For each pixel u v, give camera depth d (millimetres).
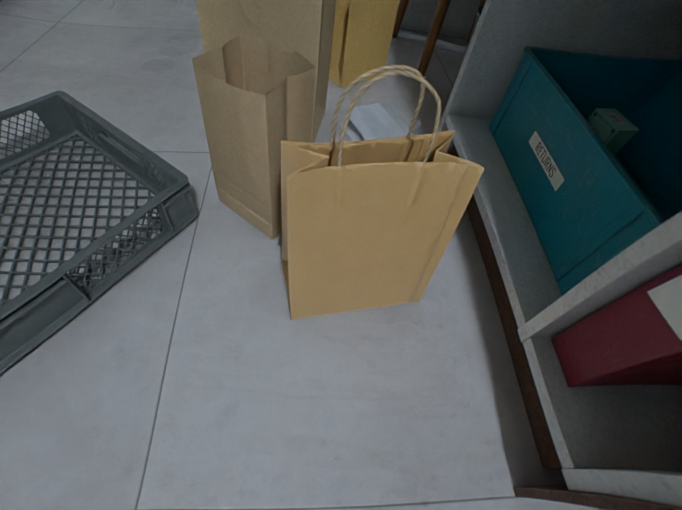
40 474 367
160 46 952
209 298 515
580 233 413
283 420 427
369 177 351
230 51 450
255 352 475
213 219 601
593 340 339
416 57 1038
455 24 1147
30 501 354
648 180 592
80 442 387
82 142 689
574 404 360
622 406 363
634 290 298
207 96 430
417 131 803
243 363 464
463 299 552
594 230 391
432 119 840
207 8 527
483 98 637
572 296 337
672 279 267
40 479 365
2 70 817
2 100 749
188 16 1087
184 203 559
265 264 558
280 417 428
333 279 456
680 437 350
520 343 478
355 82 293
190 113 771
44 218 570
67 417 401
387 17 795
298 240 389
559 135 454
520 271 460
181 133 728
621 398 368
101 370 437
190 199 558
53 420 397
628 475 271
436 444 423
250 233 590
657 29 537
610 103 604
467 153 600
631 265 273
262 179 482
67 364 437
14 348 423
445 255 600
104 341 460
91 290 483
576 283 416
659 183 573
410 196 377
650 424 354
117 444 390
